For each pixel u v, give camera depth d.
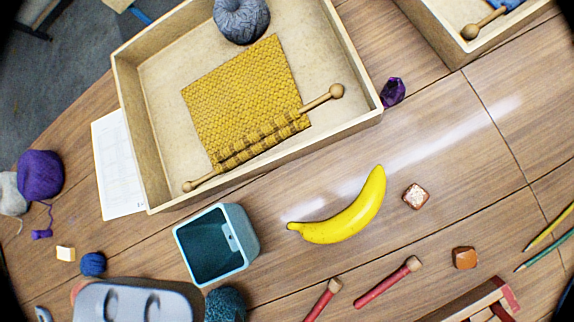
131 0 0.643
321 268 0.384
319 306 0.368
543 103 0.315
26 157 0.505
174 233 0.355
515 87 0.328
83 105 0.554
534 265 0.305
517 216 0.317
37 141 0.601
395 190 0.364
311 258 0.390
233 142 0.408
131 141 0.419
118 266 0.493
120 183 0.502
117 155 0.509
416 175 0.358
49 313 0.552
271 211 0.412
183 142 0.458
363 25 0.392
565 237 0.290
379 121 0.361
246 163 0.421
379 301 0.358
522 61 0.326
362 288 0.366
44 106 1.737
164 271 0.461
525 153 0.319
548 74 0.314
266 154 0.413
